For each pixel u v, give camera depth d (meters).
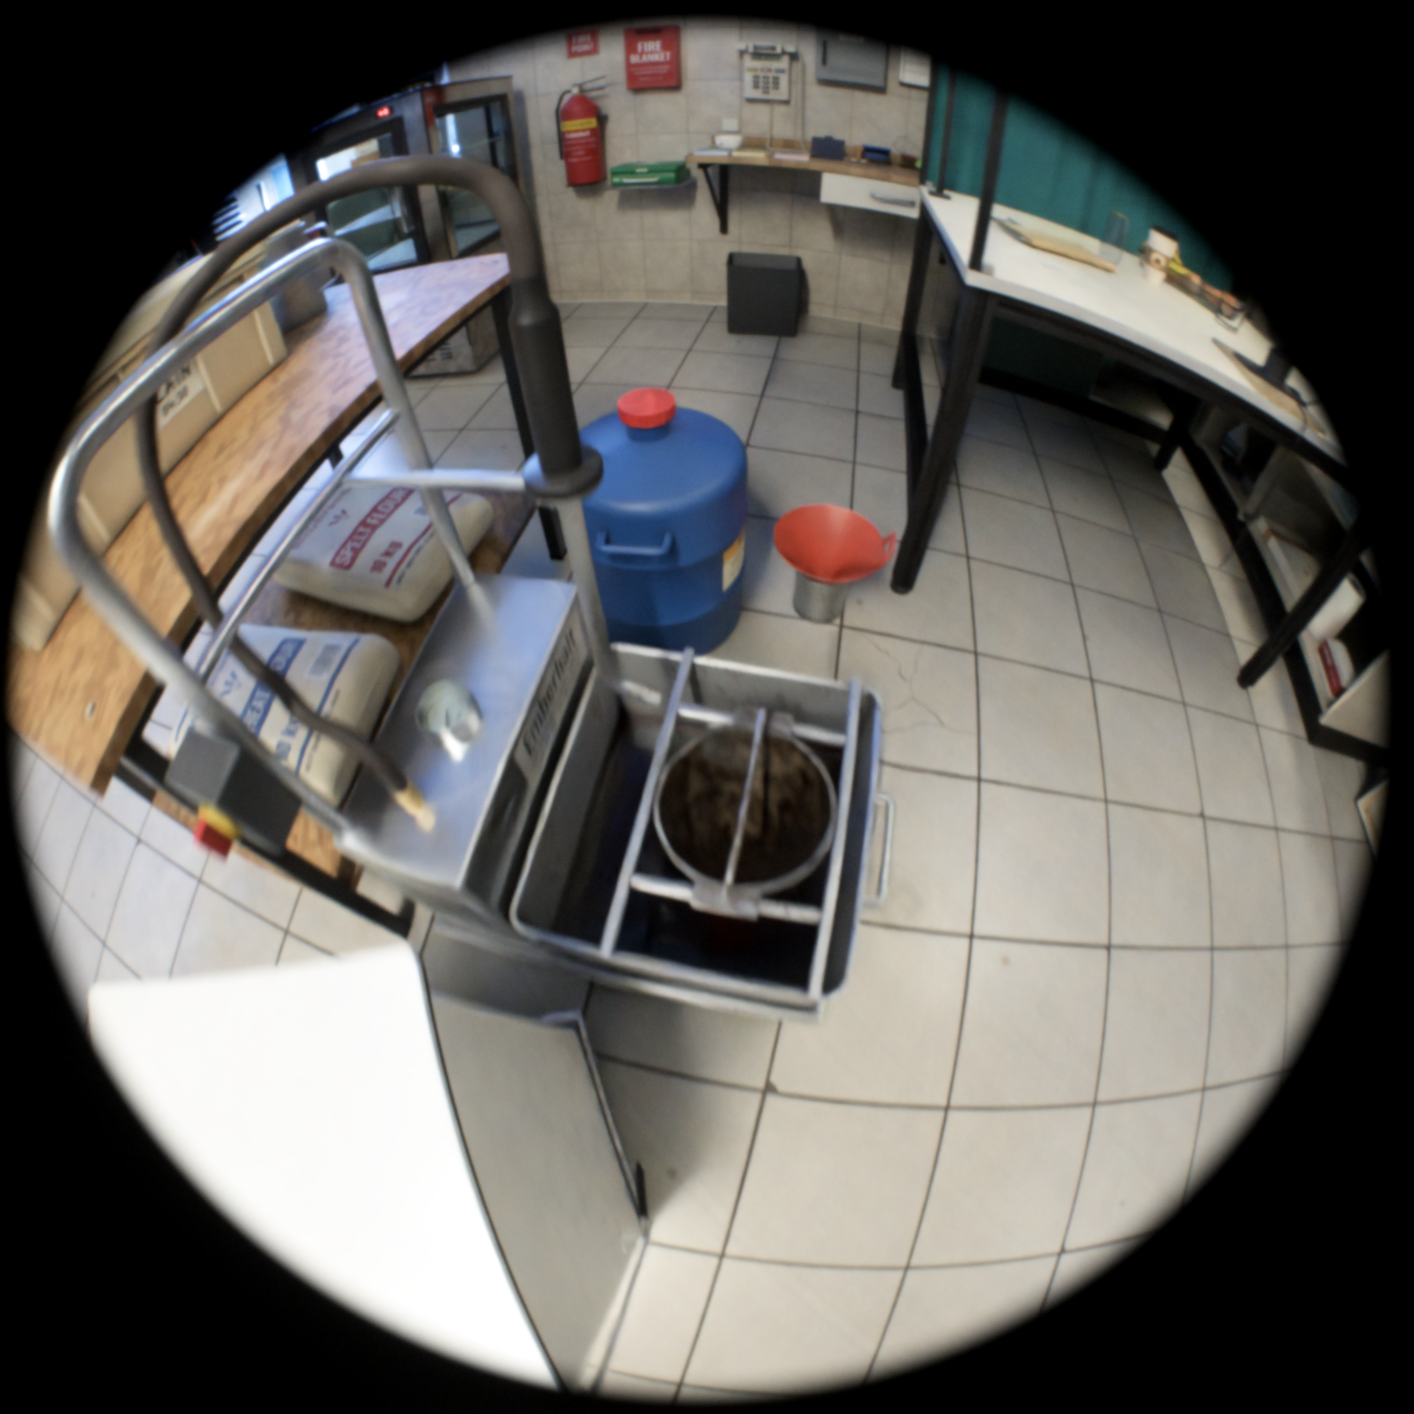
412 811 0.566
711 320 2.110
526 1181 0.385
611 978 0.765
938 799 1.060
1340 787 0.994
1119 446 1.735
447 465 1.619
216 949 0.887
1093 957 0.880
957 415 0.908
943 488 1.046
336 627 1.017
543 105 1.435
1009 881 0.970
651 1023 0.871
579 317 2.179
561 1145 0.520
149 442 0.270
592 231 1.974
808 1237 0.669
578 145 1.508
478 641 0.678
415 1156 0.273
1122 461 1.680
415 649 0.982
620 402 0.875
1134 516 1.513
